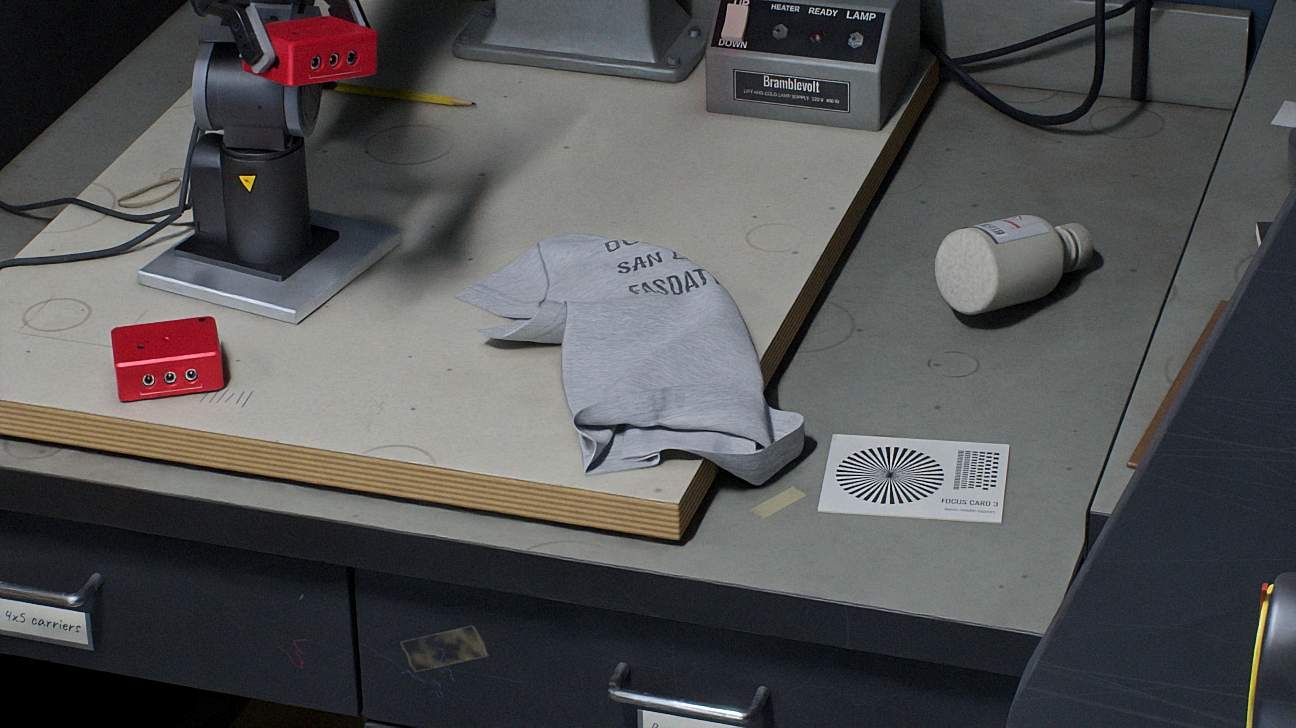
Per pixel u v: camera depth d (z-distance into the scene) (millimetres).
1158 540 986
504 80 2713
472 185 2539
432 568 2167
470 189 2533
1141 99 2724
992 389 2308
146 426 2231
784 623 2094
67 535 2286
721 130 2616
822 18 2609
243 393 2260
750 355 2259
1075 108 2719
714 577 2103
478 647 2211
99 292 2398
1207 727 1009
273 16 2402
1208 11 2680
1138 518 985
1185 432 968
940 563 2111
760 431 2193
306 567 2229
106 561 2284
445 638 2217
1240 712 1003
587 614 2169
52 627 2326
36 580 2313
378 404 2241
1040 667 1020
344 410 2235
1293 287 936
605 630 2170
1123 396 2294
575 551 2135
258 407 2242
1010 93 2749
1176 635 999
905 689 2113
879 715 2128
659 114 2646
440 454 2180
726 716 2126
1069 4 2711
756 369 2250
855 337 2381
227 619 2272
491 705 2229
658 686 2176
